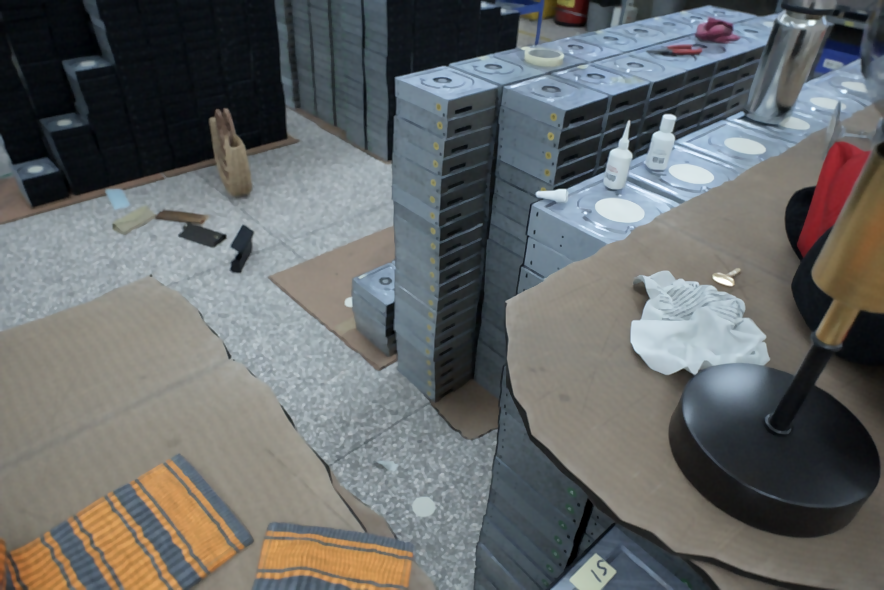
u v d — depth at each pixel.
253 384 0.438
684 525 0.362
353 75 2.930
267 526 0.350
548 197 0.702
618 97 1.289
